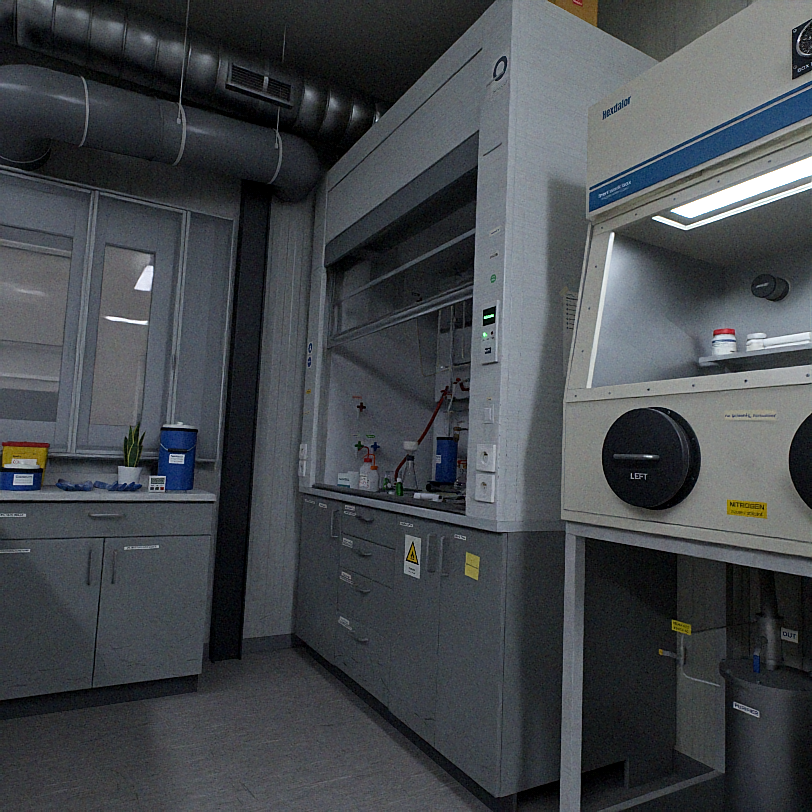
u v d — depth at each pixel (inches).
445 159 91.53
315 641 121.94
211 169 119.91
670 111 61.88
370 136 115.96
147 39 110.13
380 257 138.84
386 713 100.27
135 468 112.68
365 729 96.61
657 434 54.93
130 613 101.45
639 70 91.11
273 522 135.10
